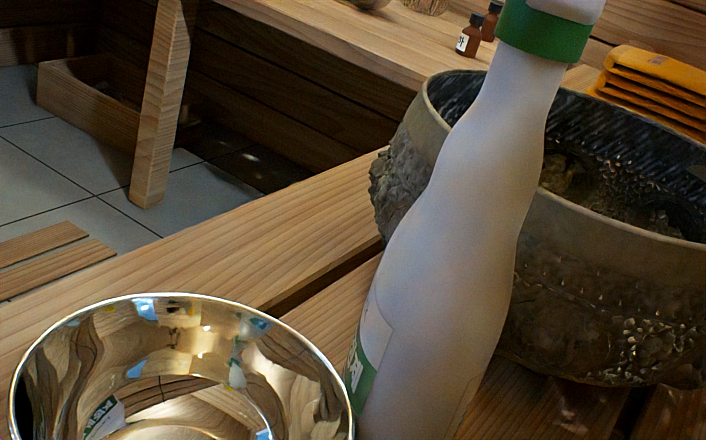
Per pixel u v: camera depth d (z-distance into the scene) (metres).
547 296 0.377
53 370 0.306
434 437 0.302
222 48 1.735
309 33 1.065
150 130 1.302
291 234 0.528
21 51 1.771
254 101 1.729
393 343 0.286
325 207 0.578
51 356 0.303
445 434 0.305
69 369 0.317
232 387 0.355
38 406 0.297
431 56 1.081
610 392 0.463
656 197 0.571
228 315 0.350
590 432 0.423
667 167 0.559
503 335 0.399
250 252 0.493
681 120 0.994
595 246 0.364
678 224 0.557
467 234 0.279
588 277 0.368
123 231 1.289
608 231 0.361
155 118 1.288
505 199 0.280
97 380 0.331
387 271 0.299
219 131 1.763
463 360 0.283
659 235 0.359
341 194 0.605
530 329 0.386
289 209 0.559
